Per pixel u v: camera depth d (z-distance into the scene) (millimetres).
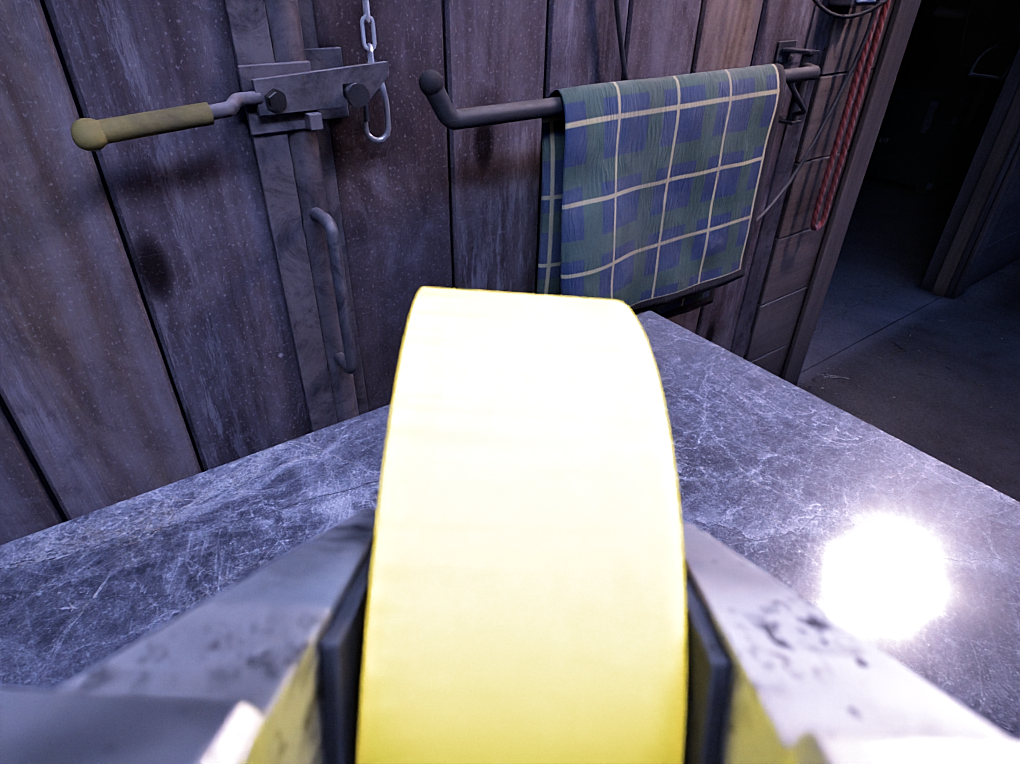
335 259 772
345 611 68
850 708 53
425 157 913
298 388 896
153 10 604
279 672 56
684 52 1117
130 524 543
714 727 63
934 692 56
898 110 3784
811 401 709
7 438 702
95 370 723
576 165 923
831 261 1778
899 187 3932
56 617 466
